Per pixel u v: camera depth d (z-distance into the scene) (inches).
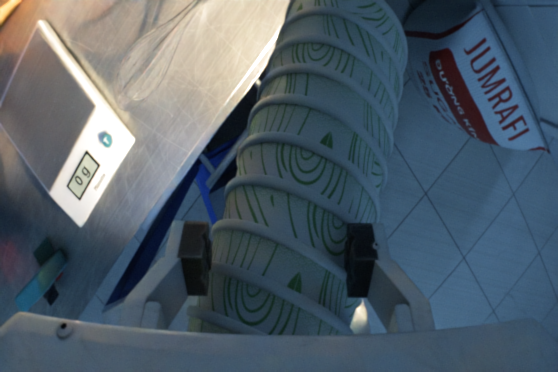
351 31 7.43
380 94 7.44
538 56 38.34
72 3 17.93
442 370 4.02
